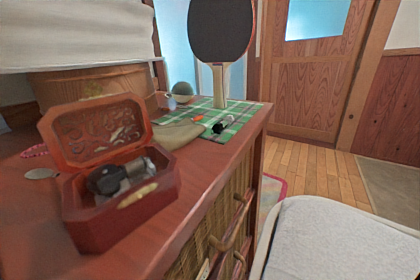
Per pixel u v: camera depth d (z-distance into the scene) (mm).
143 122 176
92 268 104
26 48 210
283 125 2041
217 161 194
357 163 1485
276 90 1954
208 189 155
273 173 1438
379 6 1227
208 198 154
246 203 313
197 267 241
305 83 1758
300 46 1671
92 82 142
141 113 172
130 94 162
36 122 367
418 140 1354
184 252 203
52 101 270
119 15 289
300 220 227
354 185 1268
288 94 1893
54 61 231
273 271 189
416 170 1379
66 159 137
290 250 201
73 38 241
